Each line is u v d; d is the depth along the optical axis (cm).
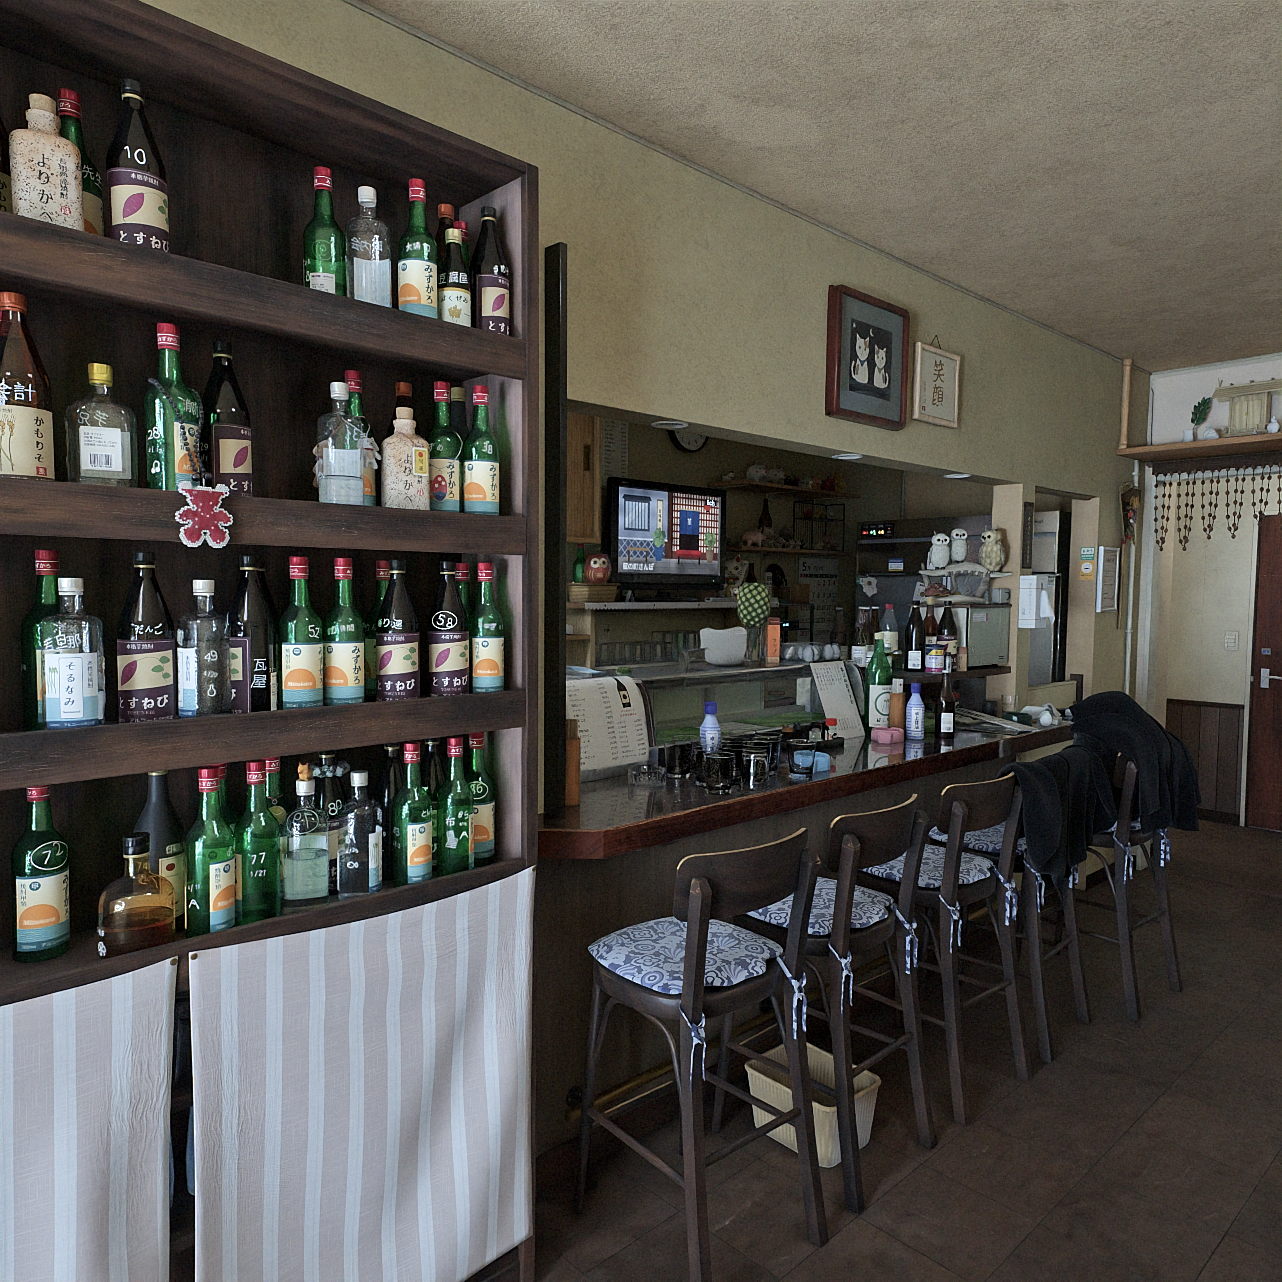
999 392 390.7
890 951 262.6
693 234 261.3
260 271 179.6
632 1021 257.9
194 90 162.1
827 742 332.2
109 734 143.0
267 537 157.7
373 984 174.6
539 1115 236.7
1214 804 629.8
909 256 330.3
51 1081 140.0
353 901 172.0
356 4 190.6
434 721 181.6
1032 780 288.0
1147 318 406.0
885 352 325.6
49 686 141.2
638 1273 210.8
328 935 168.5
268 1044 162.3
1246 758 615.9
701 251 263.9
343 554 193.5
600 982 218.0
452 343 180.4
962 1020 334.1
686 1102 198.8
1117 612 492.8
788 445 305.5
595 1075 227.5
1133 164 261.5
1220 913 451.1
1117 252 327.7
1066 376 434.5
